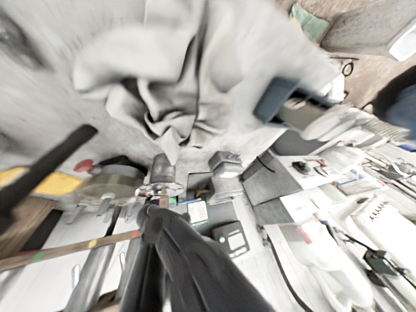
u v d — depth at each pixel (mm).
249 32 88
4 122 95
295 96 130
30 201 197
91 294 145
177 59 81
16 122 97
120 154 169
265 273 382
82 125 113
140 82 86
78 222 341
